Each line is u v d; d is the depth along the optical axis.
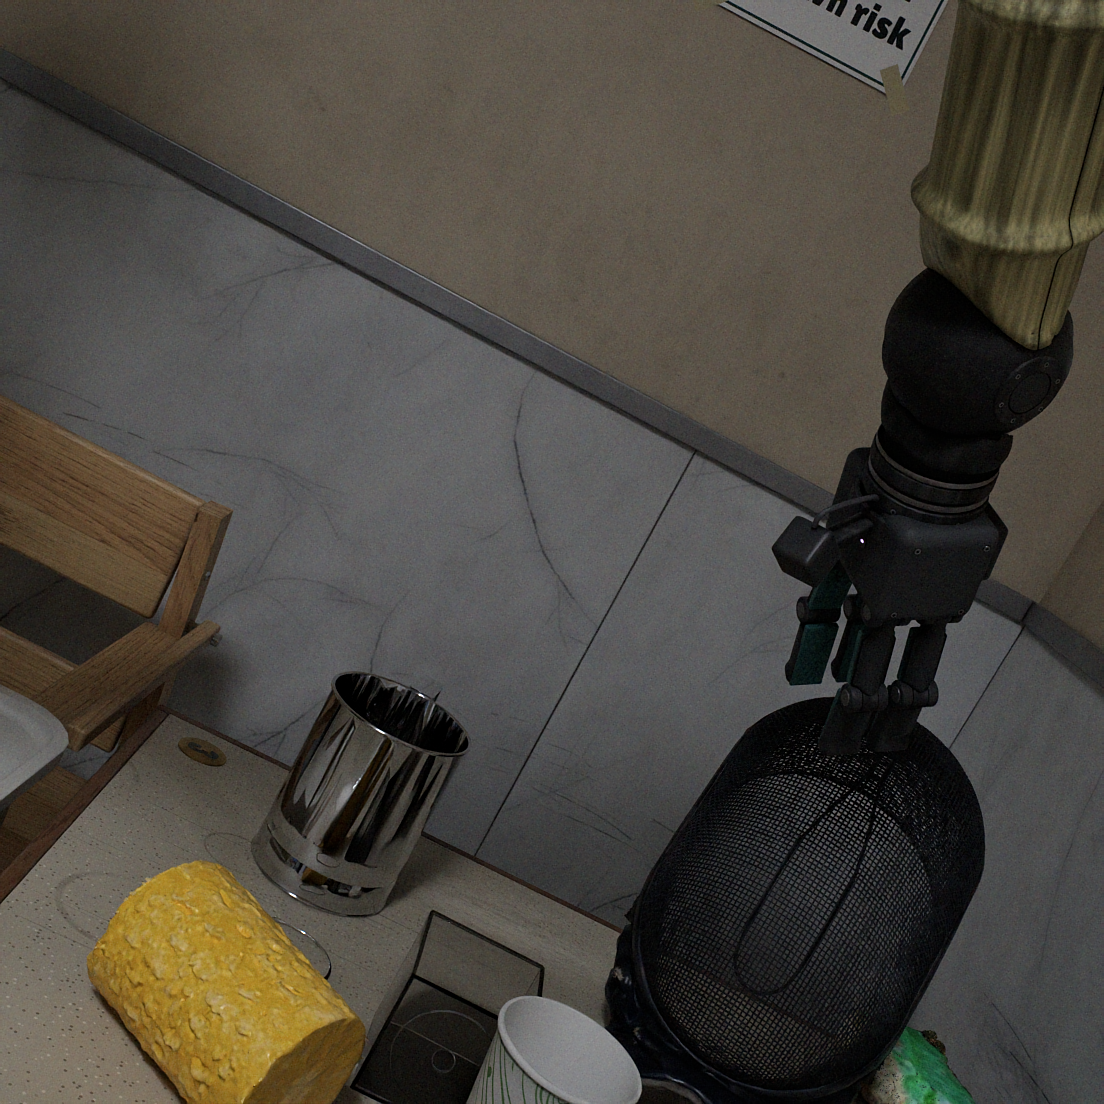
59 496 1.235
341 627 1.492
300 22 1.363
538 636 1.494
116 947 0.698
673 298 1.418
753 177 1.393
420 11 1.361
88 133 1.385
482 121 1.382
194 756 1.032
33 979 0.722
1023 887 1.239
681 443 1.450
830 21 1.360
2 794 0.846
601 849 1.545
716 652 1.498
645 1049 0.875
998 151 0.566
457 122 1.382
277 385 1.437
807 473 1.457
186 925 0.695
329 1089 0.705
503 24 1.363
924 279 0.651
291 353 1.430
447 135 1.385
